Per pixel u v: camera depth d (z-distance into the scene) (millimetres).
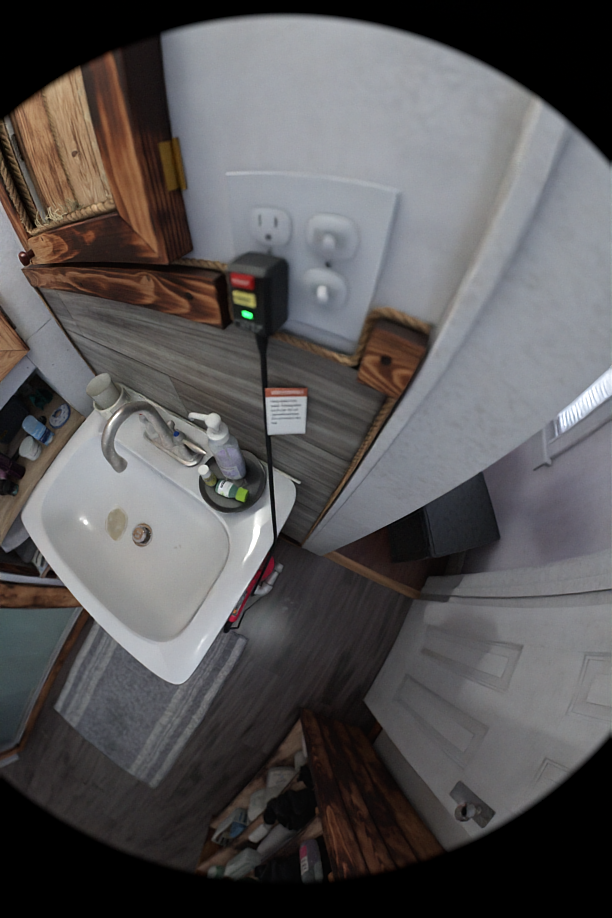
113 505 565
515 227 61
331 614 1122
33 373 803
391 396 191
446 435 201
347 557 1256
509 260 76
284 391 261
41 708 667
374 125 62
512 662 387
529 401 128
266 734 812
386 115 55
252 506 465
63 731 628
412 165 73
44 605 710
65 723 664
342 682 953
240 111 71
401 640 986
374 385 192
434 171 70
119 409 348
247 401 346
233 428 452
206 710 852
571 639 260
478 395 152
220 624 367
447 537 892
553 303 77
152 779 578
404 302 146
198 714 836
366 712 862
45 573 712
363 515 461
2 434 596
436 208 87
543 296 78
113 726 729
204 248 179
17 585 569
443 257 107
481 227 81
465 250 97
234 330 240
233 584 400
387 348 158
